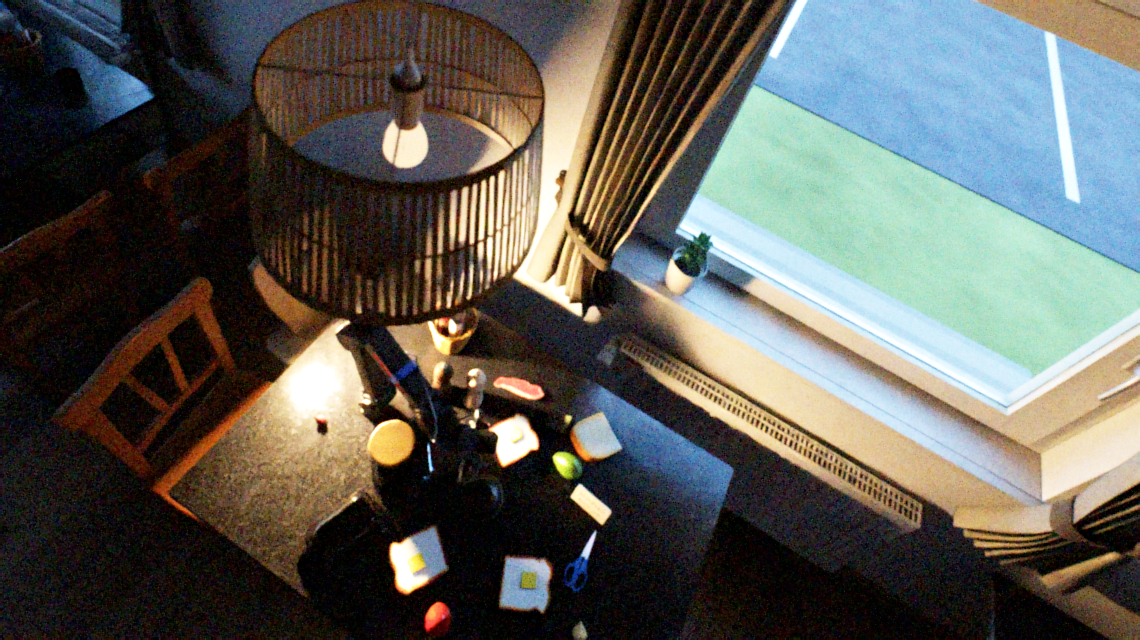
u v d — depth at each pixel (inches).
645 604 60.89
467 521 62.30
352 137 89.39
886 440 74.20
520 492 65.21
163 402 68.03
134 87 90.39
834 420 76.39
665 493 68.43
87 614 72.93
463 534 61.46
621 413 73.49
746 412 78.89
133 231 89.46
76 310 79.17
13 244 65.47
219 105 101.46
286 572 56.31
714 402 78.83
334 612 55.16
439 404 57.86
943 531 78.72
